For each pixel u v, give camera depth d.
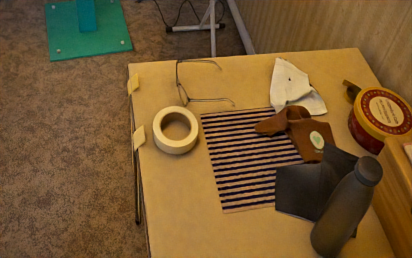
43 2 2.371
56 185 1.664
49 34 2.192
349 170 0.954
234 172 0.912
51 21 2.259
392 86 1.167
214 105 1.031
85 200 1.640
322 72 1.164
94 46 2.180
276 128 0.991
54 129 1.833
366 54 1.272
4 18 2.243
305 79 1.110
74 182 1.683
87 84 2.024
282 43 1.872
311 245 0.829
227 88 1.074
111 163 1.762
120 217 1.615
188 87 1.058
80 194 1.653
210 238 0.810
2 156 1.714
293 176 0.903
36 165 1.709
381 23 1.192
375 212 0.898
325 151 0.972
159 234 0.801
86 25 2.219
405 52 1.105
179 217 0.829
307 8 1.617
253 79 1.109
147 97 1.018
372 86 1.051
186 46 2.297
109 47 2.191
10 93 1.926
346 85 1.141
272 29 1.971
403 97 1.126
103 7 2.395
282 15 1.848
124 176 1.731
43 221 1.564
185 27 2.358
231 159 0.933
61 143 1.792
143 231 1.591
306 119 1.004
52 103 1.922
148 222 0.815
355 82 1.156
